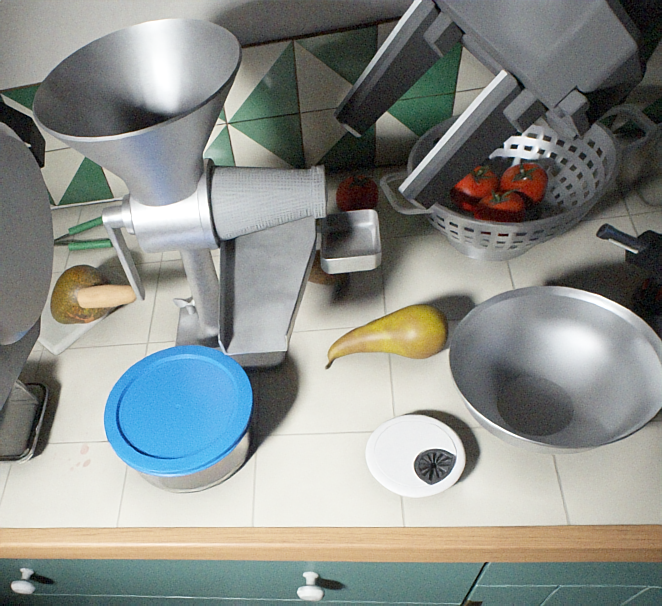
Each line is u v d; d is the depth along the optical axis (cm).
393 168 85.8
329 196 85.5
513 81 24.0
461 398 58.5
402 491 58.6
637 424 51.2
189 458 59.6
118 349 79.1
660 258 59.8
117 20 73.0
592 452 58.7
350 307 74.5
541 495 57.7
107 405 65.3
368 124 30.7
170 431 62.3
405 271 75.5
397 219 80.4
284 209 57.4
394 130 81.7
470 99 77.0
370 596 82.8
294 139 84.3
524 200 70.0
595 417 58.2
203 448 60.4
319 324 74.1
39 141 25.1
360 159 86.1
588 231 72.7
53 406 76.5
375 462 60.6
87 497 68.5
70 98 53.5
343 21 71.0
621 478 56.8
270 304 59.8
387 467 60.0
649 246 59.3
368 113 30.1
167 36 53.4
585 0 21.7
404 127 81.2
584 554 55.8
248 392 62.2
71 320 78.2
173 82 55.1
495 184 70.8
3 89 81.7
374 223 63.5
